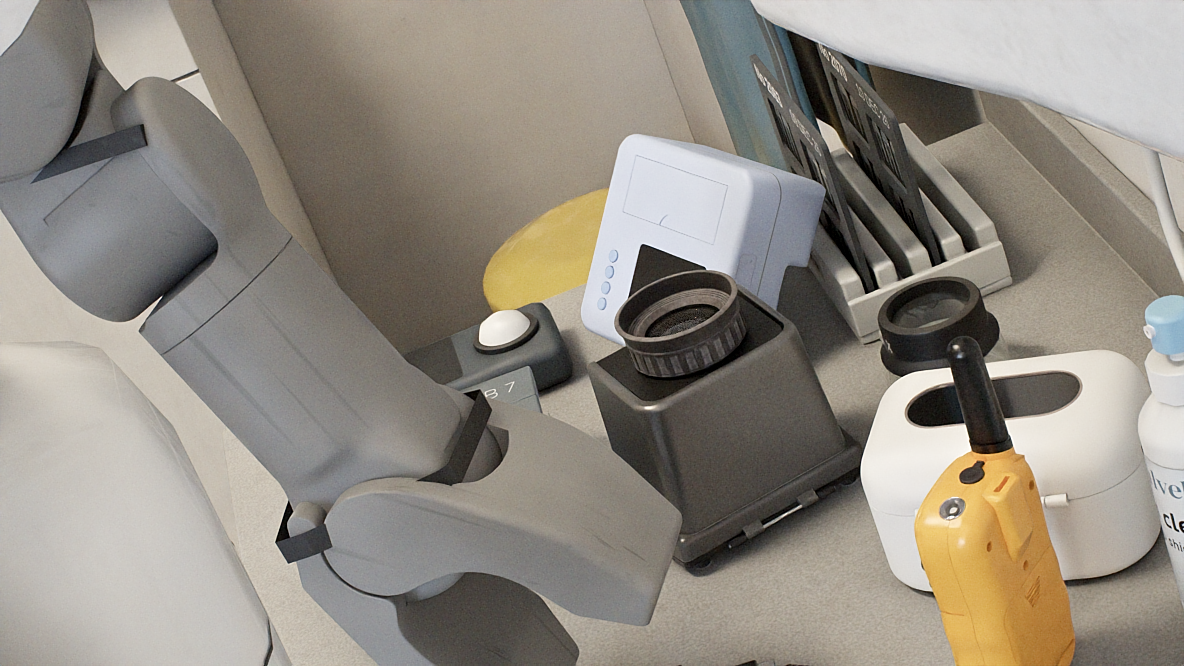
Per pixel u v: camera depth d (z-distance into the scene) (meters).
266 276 0.875
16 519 0.569
